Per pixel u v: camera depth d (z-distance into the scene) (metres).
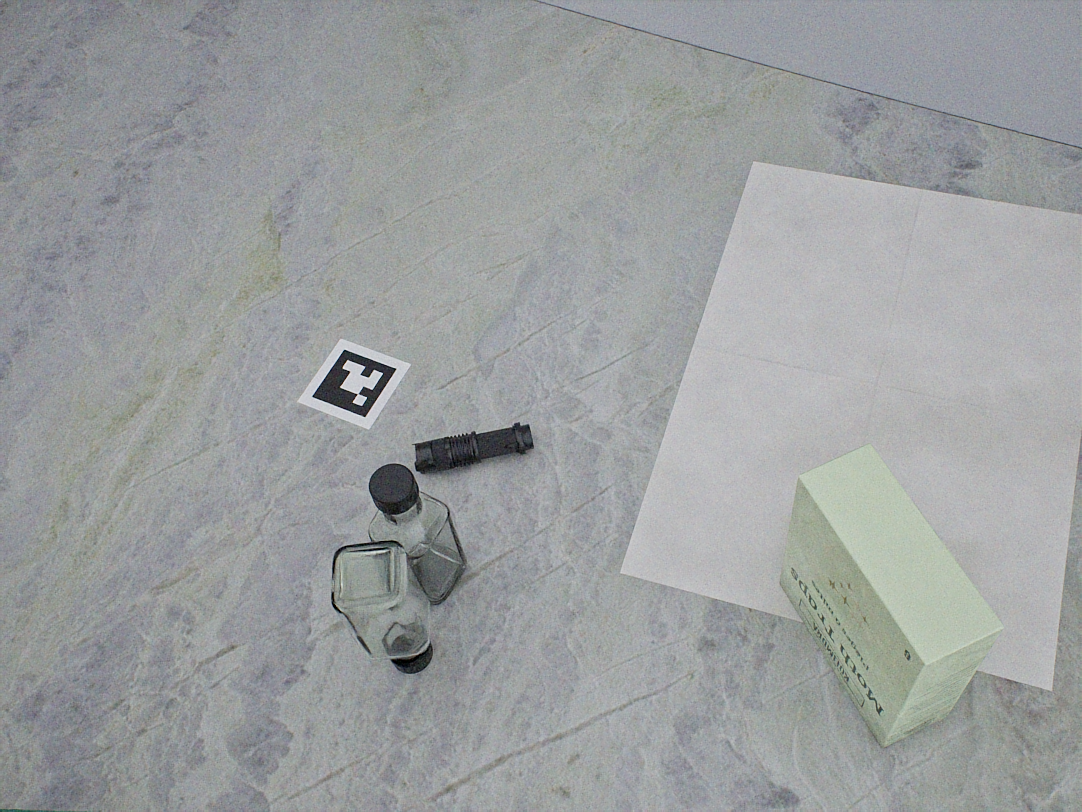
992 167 1.040
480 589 0.869
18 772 0.828
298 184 1.097
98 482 0.944
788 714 0.804
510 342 0.984
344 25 1.206
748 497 0.890
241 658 0.856
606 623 0.847
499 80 1.148
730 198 1.047
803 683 0.814
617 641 0.839
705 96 1.115
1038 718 0.791
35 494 0.943
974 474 0.886
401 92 1.150
